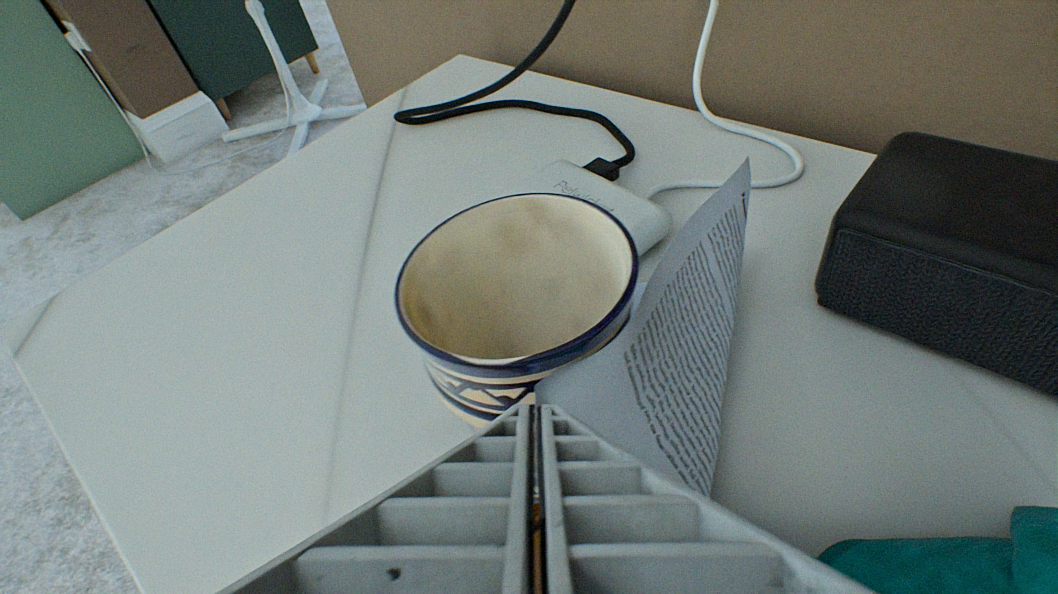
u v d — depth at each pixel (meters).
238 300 0.365
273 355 0.326
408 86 0.544
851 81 0.371
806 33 0.371
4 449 1.277
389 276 0.357
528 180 0.364
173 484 0.277
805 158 0.373
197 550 0.251
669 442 0.200
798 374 0.264
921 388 0.249
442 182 0.421
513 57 0.566
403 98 0.527
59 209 2.004
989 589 0.159
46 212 2.004
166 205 1.905
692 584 0.073
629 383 0.183
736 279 0.260
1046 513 0.159
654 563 0.073
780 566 0.073
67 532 1.105
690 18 0.418
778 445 0.242
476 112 0.487
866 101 0.373
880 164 0.262
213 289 0.377
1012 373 0.232
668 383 0.205
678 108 0.440
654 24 0.440
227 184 1.938
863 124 0.383
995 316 0.222
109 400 0.322
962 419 0.237
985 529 0.208
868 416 0.244
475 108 0.483
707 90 0.445
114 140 2.091
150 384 0.326
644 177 0.386
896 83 0.354
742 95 0.428
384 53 0.716
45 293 1.667
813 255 0.313
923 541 0.188
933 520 0.213
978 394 0.243
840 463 0.233
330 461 0.272
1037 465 0.220
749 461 0.239
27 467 1.231
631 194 0.337
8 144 1.879
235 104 2.390
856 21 0.348
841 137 0.398
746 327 0.287
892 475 0.226
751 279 0.308
